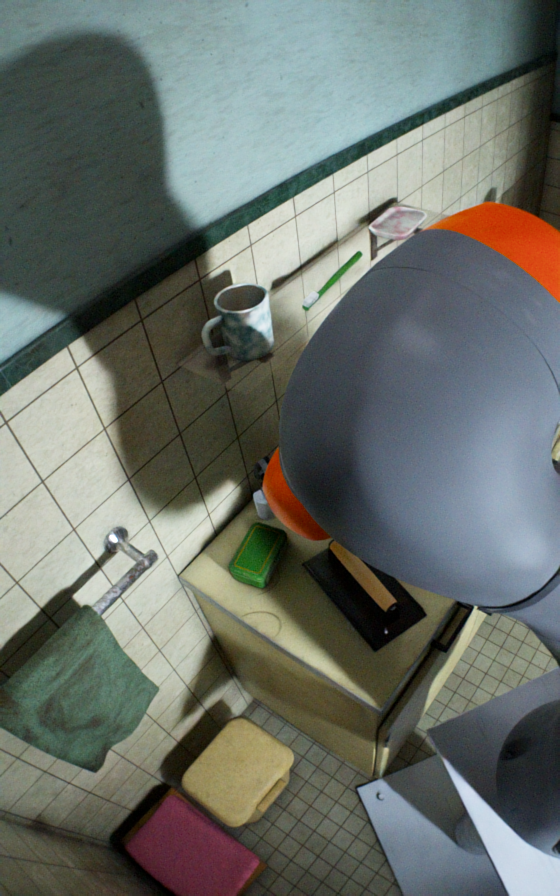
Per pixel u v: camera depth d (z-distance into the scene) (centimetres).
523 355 25.4
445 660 121.7
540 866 63.8
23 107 48.5
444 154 121.3
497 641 169.1
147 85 58.4
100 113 55.6
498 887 120.6
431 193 123.9
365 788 142.9
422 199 121.6
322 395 26.3
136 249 68.6
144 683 93.4
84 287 64.8
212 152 71.0
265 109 74.7
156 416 83.3
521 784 66.5
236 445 103.2
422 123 107.5
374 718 93.7
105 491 80.8
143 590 97.9
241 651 120.0
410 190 115.6
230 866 116.0
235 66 66.8
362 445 24.9
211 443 96.9
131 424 79.7
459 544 26.4
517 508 26.7
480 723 78.9
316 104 82.4
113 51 52.8
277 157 81.2
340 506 26.6
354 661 90.5
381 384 24.8
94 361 69.8
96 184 59.7
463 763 75.2
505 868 64.4
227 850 118.7
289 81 75.6
